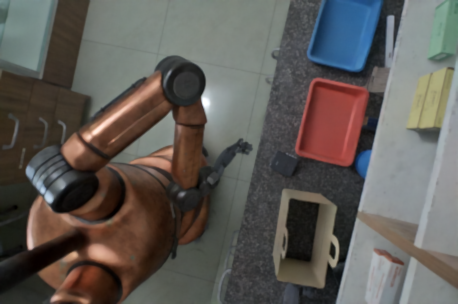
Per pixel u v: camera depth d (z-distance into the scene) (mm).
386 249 653
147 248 836
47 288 1968
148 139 1898
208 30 1859
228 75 1848
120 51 1914
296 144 907
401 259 650
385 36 938
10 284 578
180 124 749
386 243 653
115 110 666
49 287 1966
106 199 762
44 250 689
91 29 1932
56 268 845
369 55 943
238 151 964
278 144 971
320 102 954
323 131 954
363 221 634
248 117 1837
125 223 824
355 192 949
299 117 965
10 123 1317
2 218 1998
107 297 779
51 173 641
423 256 409
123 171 870
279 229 903
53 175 639
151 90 672
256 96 1832
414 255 430
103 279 796
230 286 988
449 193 416
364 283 658
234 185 1847
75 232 821
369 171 662
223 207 1853
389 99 652
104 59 1924
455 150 415
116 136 672
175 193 822
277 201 972
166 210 941
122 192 838
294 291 857
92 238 832
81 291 742
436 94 566
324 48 952
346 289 662
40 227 849
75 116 1780
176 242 967
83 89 1939
